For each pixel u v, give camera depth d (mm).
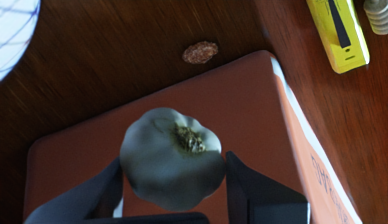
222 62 453
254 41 448
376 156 597
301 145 449
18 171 469
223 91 434
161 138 258
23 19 269
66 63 412
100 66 422
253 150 387
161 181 250
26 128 441
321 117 531
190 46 429
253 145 390
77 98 436
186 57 426
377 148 588
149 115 271
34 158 435
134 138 254
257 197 222
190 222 201
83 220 197
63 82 422
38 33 390
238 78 437
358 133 562
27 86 416
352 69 469
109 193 236
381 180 630
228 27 432
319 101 515
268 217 215
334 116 535
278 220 216
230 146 395
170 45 428
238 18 429
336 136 556
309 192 367
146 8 401
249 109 412
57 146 438
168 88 450
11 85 411
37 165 430
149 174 248
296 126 455
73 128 446
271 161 378
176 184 254
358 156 588
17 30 267
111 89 439
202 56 425
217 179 272
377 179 626
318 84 500
